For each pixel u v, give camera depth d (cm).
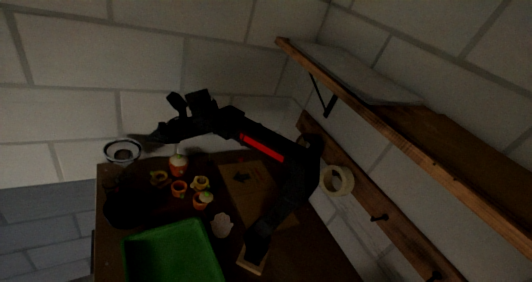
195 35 75.1
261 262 76.2
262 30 83.4
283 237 87.5
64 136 78.2
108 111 79.0
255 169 108.6
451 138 46.8
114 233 71.4
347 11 81.9
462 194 35.7
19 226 93.8
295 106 109.8
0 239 94.0
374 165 77.3
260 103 105.4
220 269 68.1
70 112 74.2
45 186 87.2
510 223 31.5
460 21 55.4
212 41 78.6
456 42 56.3
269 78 98.4
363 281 83.6
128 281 59.5
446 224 60.7
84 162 87.5
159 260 69.0
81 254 120.8
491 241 53.4
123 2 62.0
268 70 95.6
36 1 55.1
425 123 49.1
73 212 101.0
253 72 93.1
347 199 87.7
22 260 106.3
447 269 59.4
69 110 73.7
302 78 104.1
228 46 81.9
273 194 99.7
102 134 83.4
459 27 55.6
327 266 83.9
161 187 86.5
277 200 57.4
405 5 65.5
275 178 110.2
